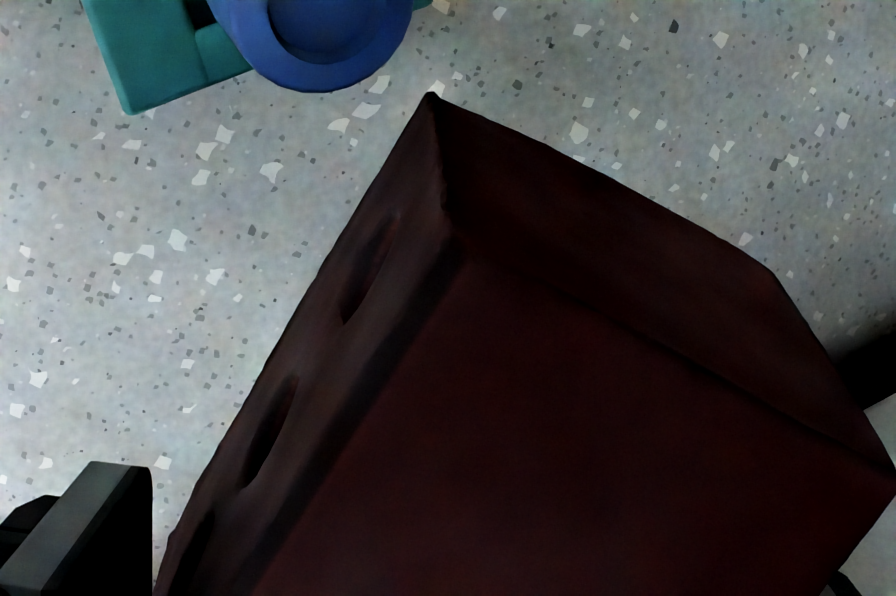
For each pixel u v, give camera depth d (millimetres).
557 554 99
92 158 175
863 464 96
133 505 122
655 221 130
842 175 232
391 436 94
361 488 96
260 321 200
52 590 94
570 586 100
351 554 98
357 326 103
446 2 185
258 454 127
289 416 114
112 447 200
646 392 93
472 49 190
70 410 194
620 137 208
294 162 188
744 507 98
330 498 96
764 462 96
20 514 118
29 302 182
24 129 169
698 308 108
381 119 190
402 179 120
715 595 102
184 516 155
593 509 97
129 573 122
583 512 97
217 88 178
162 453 205
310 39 93
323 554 98
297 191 191
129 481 122
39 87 167
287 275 197
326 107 186
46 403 192
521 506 97
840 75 220
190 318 194
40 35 163
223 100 179
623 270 106
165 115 176
